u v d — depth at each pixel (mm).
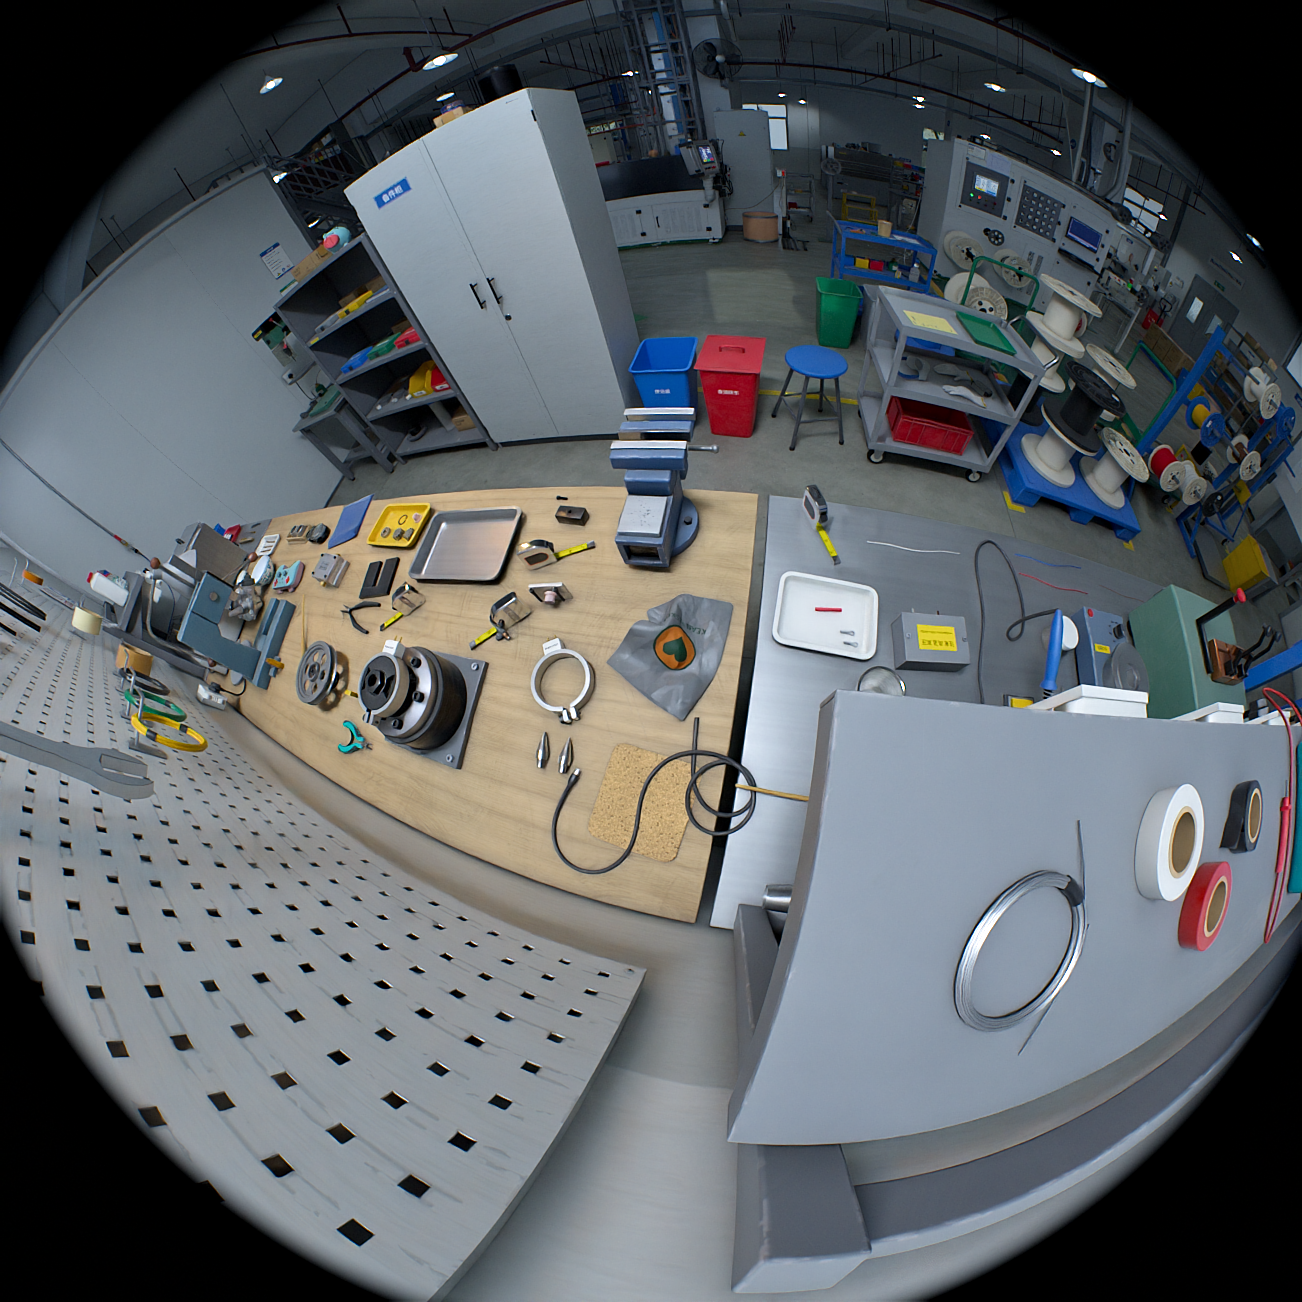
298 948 140
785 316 2398
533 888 508
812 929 113
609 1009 214
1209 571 962
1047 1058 50
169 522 1160
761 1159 62
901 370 1364
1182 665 301
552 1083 120
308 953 142
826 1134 68
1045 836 103
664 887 509
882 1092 73
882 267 1829
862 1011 95
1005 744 122
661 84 1647
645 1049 189
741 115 1897
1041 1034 60
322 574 832
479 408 1877
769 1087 86
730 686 605
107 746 138
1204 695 247
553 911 440
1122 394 1735
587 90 4161
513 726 637
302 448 2101
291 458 2030
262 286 1141
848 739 137
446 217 826
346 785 644
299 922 167
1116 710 142
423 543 803
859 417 1870
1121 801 94
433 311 1263
